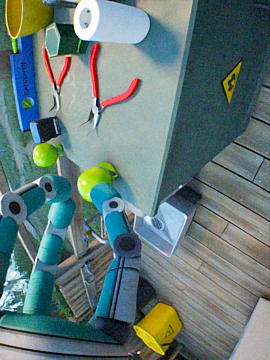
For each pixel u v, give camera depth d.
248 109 0.620
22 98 0.419
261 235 0.971
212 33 0.212
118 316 0.072
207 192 1.110
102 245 1.236
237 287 1.242
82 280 1.330
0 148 8.211
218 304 1.463
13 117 4.490
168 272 1.744
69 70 0.316
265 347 0.789
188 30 0.166
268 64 0.565
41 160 0.423
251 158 0.854
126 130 0.289
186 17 0.159
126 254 0.094
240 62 0.342
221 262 1.255
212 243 1.241
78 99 0.335
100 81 0.279
